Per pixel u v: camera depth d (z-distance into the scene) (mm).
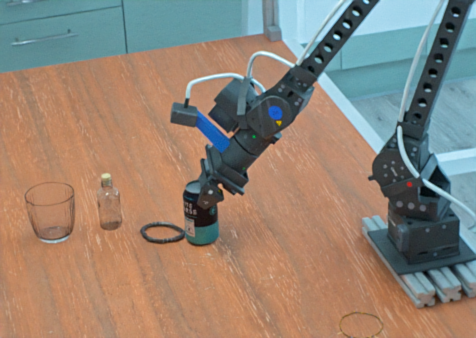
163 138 2708
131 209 2462
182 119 2239
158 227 2401
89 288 2237
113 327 2134
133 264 2296
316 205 2442
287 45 3100
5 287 2253
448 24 2058
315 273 2243
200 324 2130
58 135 2744
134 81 2959
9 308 2197
